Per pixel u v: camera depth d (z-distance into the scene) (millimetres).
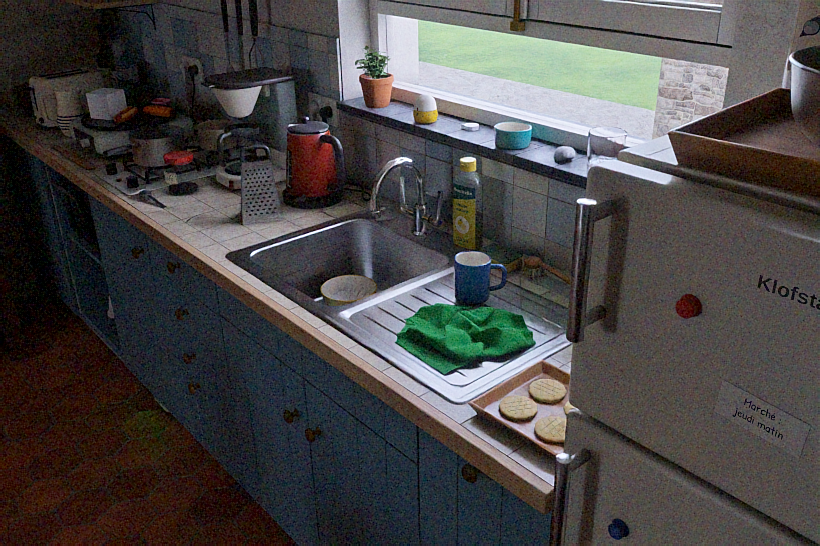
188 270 2120
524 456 1233
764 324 807
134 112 2772
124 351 2878
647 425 973
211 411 2329
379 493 1653
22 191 3365
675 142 894
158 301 2398
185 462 2614
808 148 928
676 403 927
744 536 910
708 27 1507
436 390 1393
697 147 876
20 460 2637
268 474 2123
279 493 2103
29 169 3149
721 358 860
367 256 2166
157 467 2593
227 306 1985
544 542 1260
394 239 2058
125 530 2338
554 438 1247
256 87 2269
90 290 3281
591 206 866
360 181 2369
